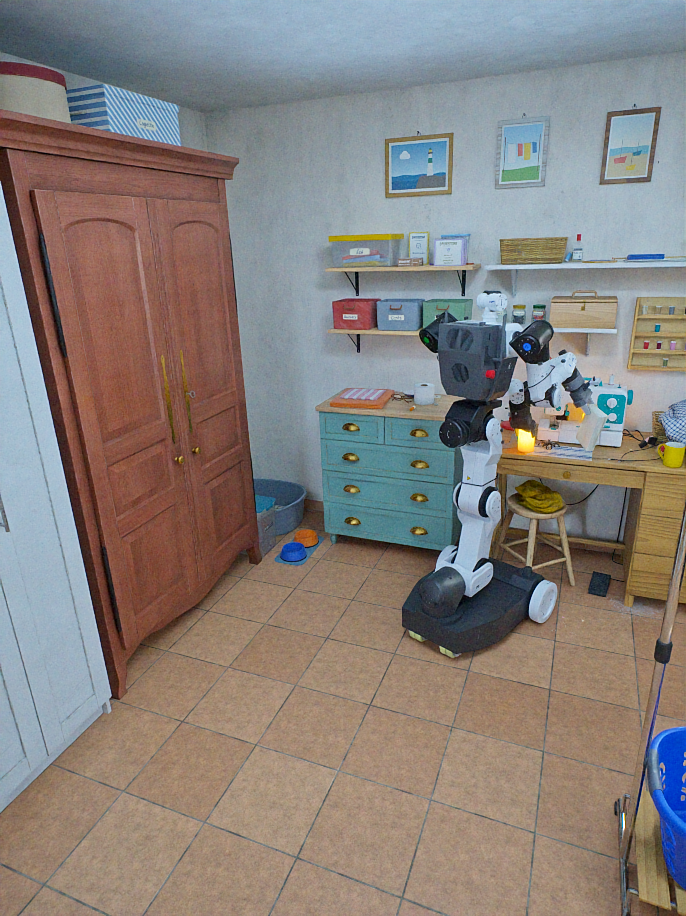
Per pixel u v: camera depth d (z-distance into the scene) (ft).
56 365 6.432
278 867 5.766
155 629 8.525
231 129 11.144
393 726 7.376
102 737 7.363
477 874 5.644
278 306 12.024
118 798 6.544
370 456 10.749
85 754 7.125
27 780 6.721
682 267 9.234
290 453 13.134
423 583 8.410
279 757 6.989
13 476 5.998
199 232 8.382
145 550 8.009
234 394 9.655
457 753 6.962
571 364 8.199
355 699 7.827
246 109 10.912
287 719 7.538
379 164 10.375
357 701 7.792
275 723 7.482
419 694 7.876
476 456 8.367
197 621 9.557
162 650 8.902
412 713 7.567
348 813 6.281
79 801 6.525
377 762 6.878
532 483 10.033
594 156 9.168
